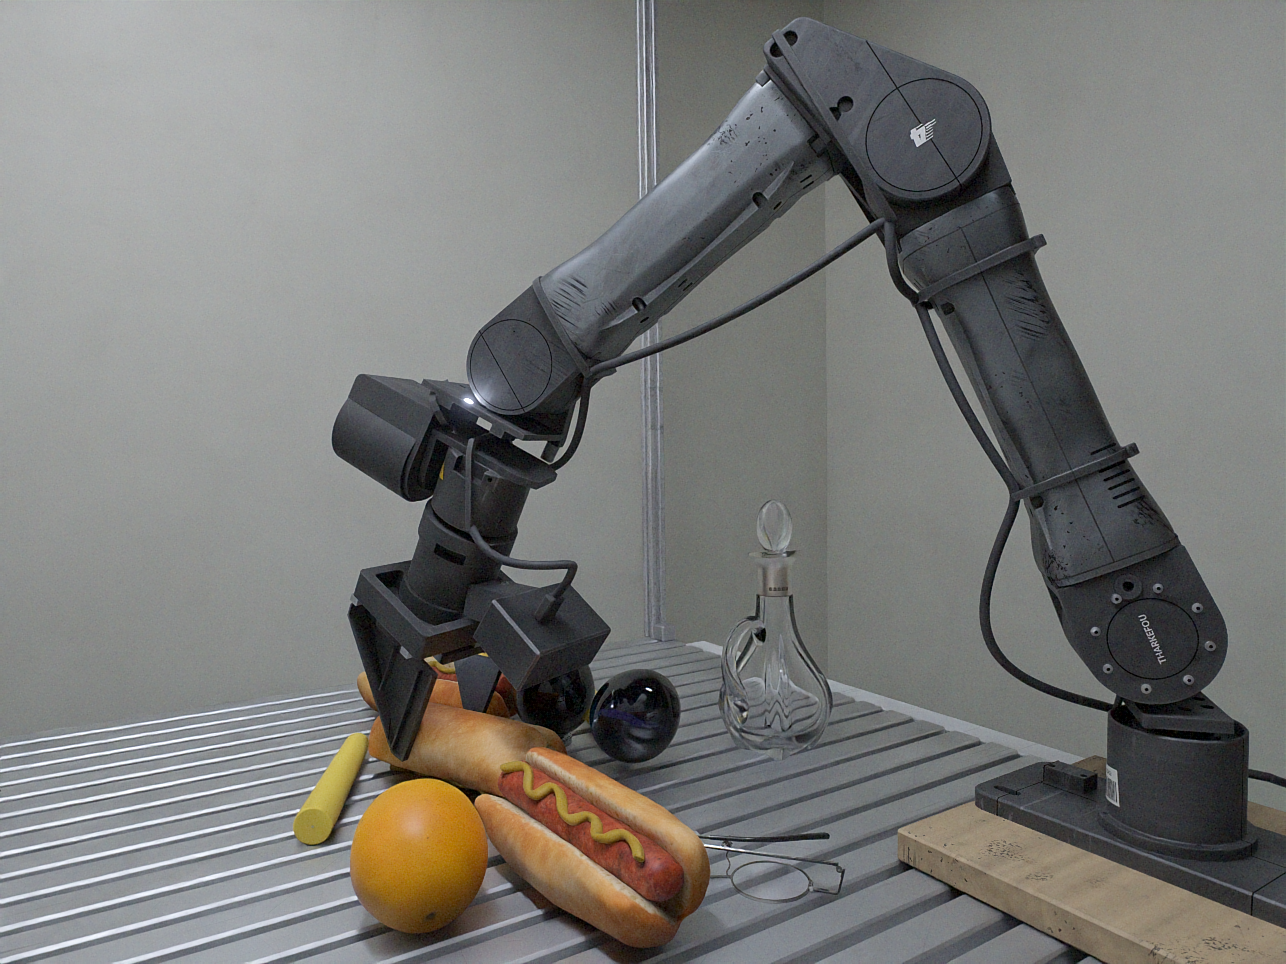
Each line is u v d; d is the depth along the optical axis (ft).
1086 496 1.355
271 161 2.856
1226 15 2.658
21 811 1.783
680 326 3.743
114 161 2.621
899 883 1.444
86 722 2.628
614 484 3.592
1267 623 2.630
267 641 2.897
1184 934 1.175
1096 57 3.013
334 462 2.994
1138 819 1.371
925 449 3.714
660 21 3.641
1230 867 1.290
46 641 2.568
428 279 3.150
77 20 2.558
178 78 2.704
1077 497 1.360
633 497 3.643
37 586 2.552
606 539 3.580
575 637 1.661
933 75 1.348
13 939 1.309
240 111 2.802
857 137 1.388
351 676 3.047
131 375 2.664
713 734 2.220
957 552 3.593
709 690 2.607
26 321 2.517
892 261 1.365
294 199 2.898
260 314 2.854
